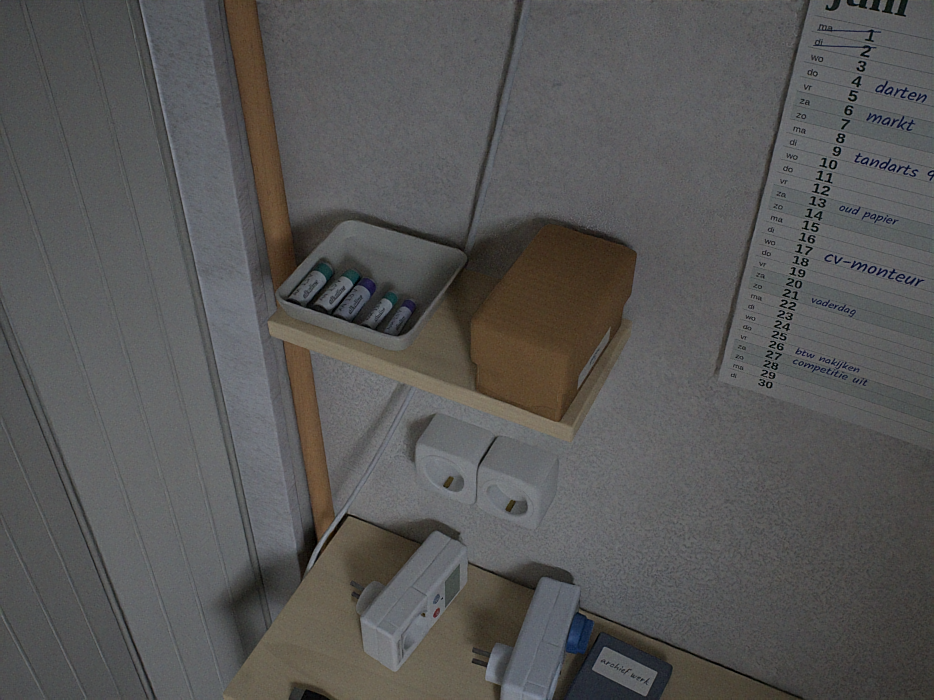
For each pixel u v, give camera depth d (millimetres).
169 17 761
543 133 741
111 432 937
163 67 795
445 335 780
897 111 616
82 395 889
